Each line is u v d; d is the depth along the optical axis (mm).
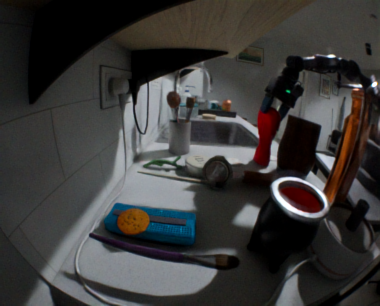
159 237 207
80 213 210
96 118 253
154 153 537
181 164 469
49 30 79
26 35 71
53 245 136
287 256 132
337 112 2731
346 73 291
